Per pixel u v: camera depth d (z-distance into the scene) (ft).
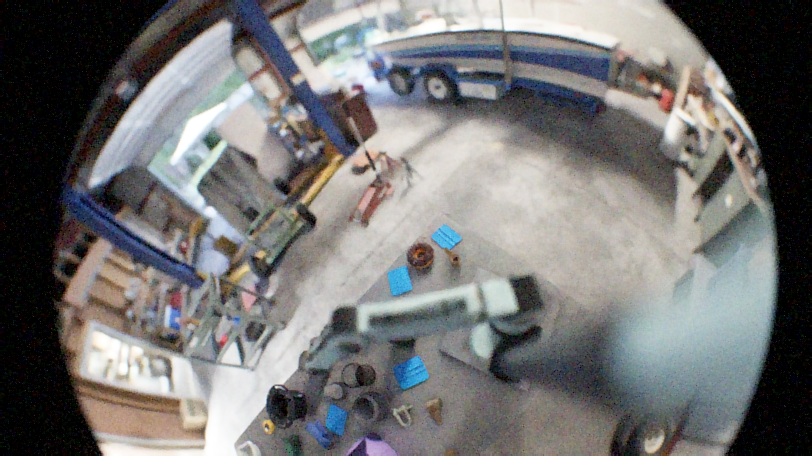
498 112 8.113
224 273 8.416
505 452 3.151
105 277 3.655
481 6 9.518
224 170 5.619
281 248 6.771
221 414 5.396
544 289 1.972
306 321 6.052
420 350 2.100
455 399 1.782
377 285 2.592
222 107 13.767
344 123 8.875
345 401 2.052
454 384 1.851
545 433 3.072
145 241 4.291
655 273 3.426
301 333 5.916
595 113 4.745
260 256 8.023
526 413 3.423
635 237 4.013
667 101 4.560
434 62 7.950
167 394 4.731
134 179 6.918
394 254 6.130
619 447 2.006
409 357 2.099
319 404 2.105
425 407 1.821
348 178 8.724
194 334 3.867
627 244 4.049
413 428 1.749
